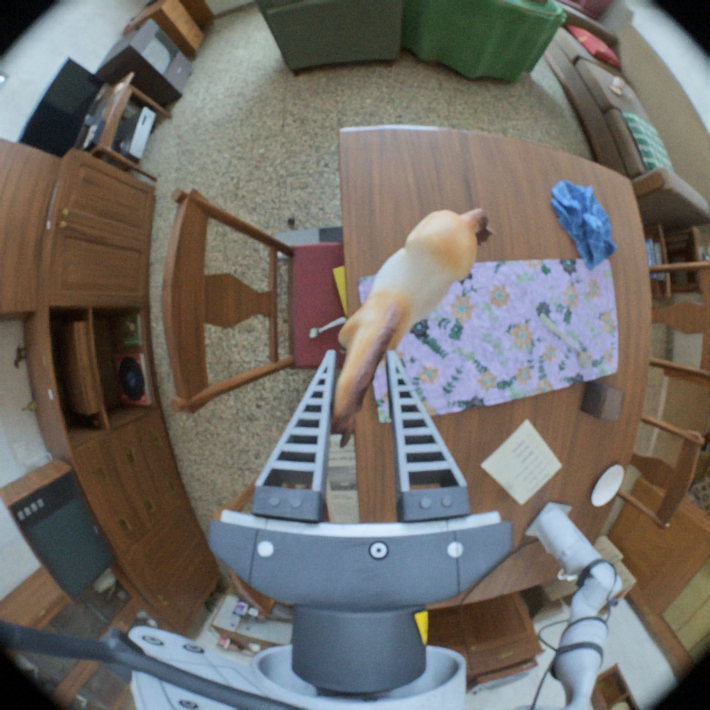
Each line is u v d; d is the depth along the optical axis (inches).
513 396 19.77
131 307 45.42
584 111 30.98
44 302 22.38
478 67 31.25
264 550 2.89
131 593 29.08
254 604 17.67
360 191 18.70
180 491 54.98
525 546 22.01
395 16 22.35
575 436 19.90
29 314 22.77
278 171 46.73
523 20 13.42
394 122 43.28
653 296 33.24
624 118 21.30
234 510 19.06
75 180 22.59
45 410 25.46
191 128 45.78
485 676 23.75
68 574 14.83
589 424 19.62
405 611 2.16
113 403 51.42
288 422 53.67
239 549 2.89
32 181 14.34
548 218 17.55
